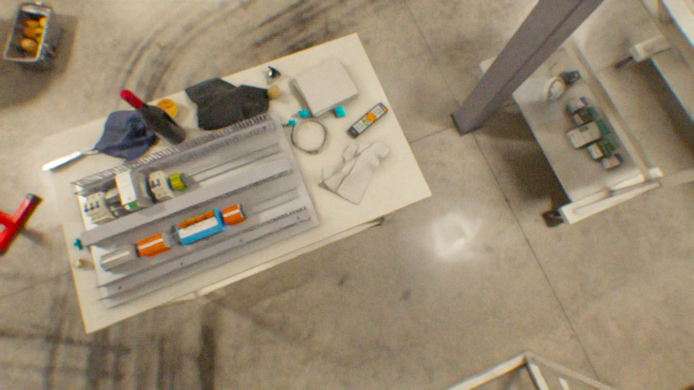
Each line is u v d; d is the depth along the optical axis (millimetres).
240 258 1134
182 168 1184
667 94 2318
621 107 2288
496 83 1686
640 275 2040
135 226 1075
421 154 2182
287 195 1171
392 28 2387
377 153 1186
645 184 1746
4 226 1996
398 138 1243
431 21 2407
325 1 2425
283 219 1150
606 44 2396
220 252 1121
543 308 1985
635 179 1997
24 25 2241
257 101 1248
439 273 2016
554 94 2041
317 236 1156
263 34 2353
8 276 1959
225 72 2281
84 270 1114
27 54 2258
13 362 1859
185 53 2307
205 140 1184
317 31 2368
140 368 1866
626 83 2330
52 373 1851
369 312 1958
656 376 1916
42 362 1862
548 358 1924
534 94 2118
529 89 2125
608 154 2039
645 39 2413
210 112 1187
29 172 2098
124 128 1217
